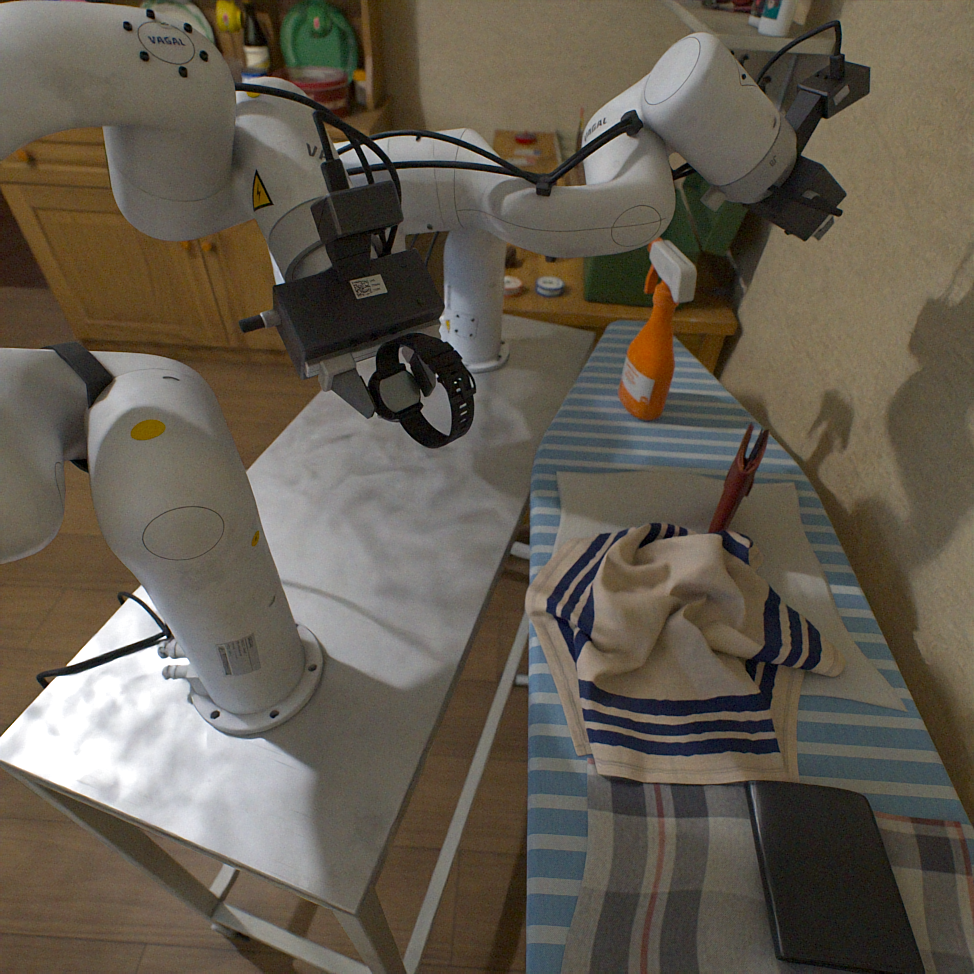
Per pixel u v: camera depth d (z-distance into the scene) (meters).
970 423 0.632
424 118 2.208
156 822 0.516
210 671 0.520
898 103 0.787
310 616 0.665
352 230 0.348
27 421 0.381
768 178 0.541
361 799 0.535
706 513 0.741
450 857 1.066
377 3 1.939
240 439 2.142
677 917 0.445
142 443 0.385
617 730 0.530
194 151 0.365
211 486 0.390
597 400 0.899
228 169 0.409
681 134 0.506
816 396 0.946
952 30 0.695
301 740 0.569
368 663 0.628
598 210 0.514
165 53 0.333
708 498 0.759
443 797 1.328
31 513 0.355
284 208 0.408
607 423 0.861
